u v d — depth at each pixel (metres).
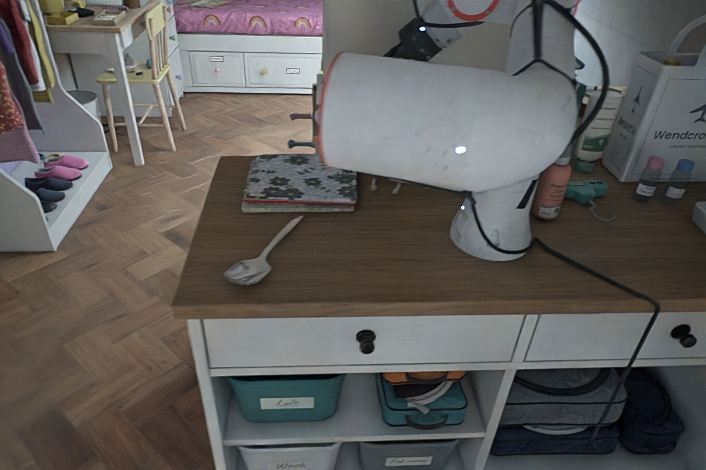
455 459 1.322
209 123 3.226
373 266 0.906
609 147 1.243
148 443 1.418
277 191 1.048
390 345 0.932
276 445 1.329
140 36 2.996
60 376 1.591
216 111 3.391
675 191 1.101
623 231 1.030
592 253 0.964
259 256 0.901
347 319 0.888
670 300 0.866
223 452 1.086
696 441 1.300
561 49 0.560
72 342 1.706
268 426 1.118
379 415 1.152
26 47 1.914
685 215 1.091
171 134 2.836
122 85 2.488
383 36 1.161
